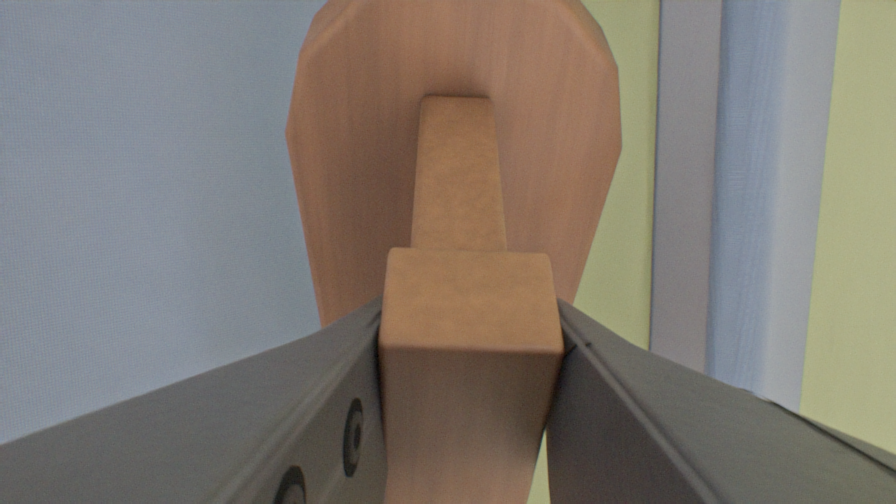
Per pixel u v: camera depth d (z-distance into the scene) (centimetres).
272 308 31.3
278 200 30.9
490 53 15.9
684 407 5.5
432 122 15.5
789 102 29.9
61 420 25.0
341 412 6.6
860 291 38.7
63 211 24.2
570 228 19.3
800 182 32.5
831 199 39.1
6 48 22.4
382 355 7.9
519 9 15.2
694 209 32.2
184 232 27.7
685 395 5.8
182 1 26.6
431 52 15.8
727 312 31.4
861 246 38.4
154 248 26.9
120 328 26.2
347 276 20.7
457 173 14.0
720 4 29.8
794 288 33.8
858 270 38.6
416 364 7.9
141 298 26.7
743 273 30.7
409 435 8.9
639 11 45.4
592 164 17.9
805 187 33.3
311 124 17.2
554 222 19.2
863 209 38.1
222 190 28.8
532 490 57.0
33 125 23.2
